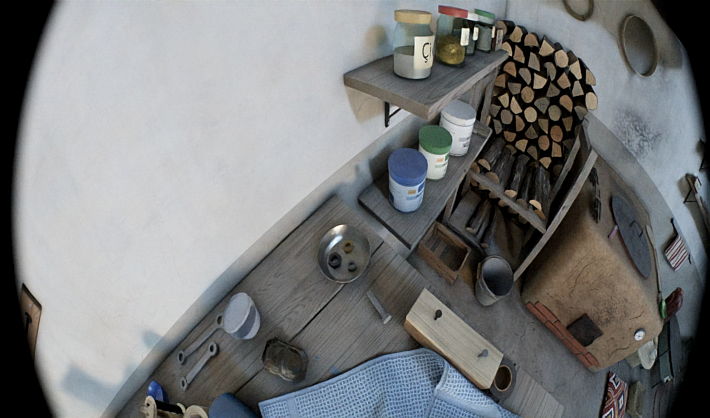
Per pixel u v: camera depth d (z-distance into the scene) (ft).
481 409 0.728
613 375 1.344
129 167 0.529
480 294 3.521
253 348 1.095
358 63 1.337
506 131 3.568
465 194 4.957
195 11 0.504
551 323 2.832
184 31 0.512
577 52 2.120
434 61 1.355
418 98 0.981
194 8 0.492
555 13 2.110
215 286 1.219
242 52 0.779
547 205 2.807
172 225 0.832
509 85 3.037
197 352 1.043
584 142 1.752
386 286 1.284
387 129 1.940
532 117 2.946
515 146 3.536
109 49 0.234
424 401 0.867
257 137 1.066
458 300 3.783
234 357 1.053
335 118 1.433
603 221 1.689
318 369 1.028
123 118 0.428
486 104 3.474
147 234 0.708
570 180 2.834
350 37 1.182
